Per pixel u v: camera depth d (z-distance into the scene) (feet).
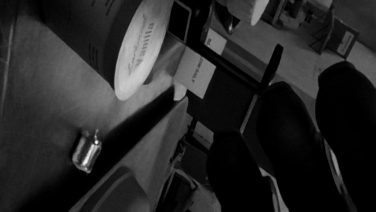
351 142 0.349
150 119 1.905
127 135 1.660
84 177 1.388
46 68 0.889
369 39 17.755
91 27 0.726
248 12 0.679
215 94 10.811
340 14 17.954
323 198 0.438
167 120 2.218
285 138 0.400
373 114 0.340
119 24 0.702
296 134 0.400
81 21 0.734
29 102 0.882
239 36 10.066
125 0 0.715
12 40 0.609
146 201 1.745
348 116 0.339
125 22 0.701
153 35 0.829
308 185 0.443
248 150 0.443
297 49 11.795
